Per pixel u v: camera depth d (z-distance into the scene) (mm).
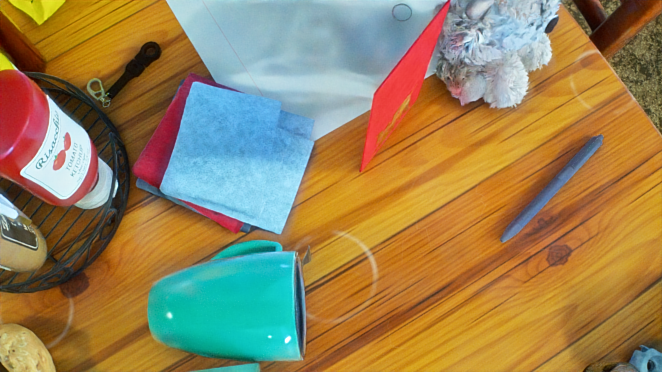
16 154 404
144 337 551
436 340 549
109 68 615
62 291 562
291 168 579
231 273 484
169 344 492
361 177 586
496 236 572
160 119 601
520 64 562
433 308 556
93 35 625
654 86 1416
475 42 486
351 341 550
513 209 578
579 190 581
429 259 567
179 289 485
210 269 493
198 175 560
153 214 579
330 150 593
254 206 560
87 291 562
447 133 596
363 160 550
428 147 593
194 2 632
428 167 588
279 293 470
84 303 559
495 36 503
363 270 565
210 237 573
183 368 545
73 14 631
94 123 595
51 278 534
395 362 545
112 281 564
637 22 746
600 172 586
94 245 572
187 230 575
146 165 568
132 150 594
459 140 594
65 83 565
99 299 560
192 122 572
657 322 550
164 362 546
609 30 787
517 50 574
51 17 631
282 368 544
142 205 581
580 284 560
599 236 571
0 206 353
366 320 554
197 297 477
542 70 612
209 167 562
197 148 567
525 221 564
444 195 581
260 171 567
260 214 564
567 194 581
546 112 601
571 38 620
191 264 567
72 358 547
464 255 568
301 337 530
